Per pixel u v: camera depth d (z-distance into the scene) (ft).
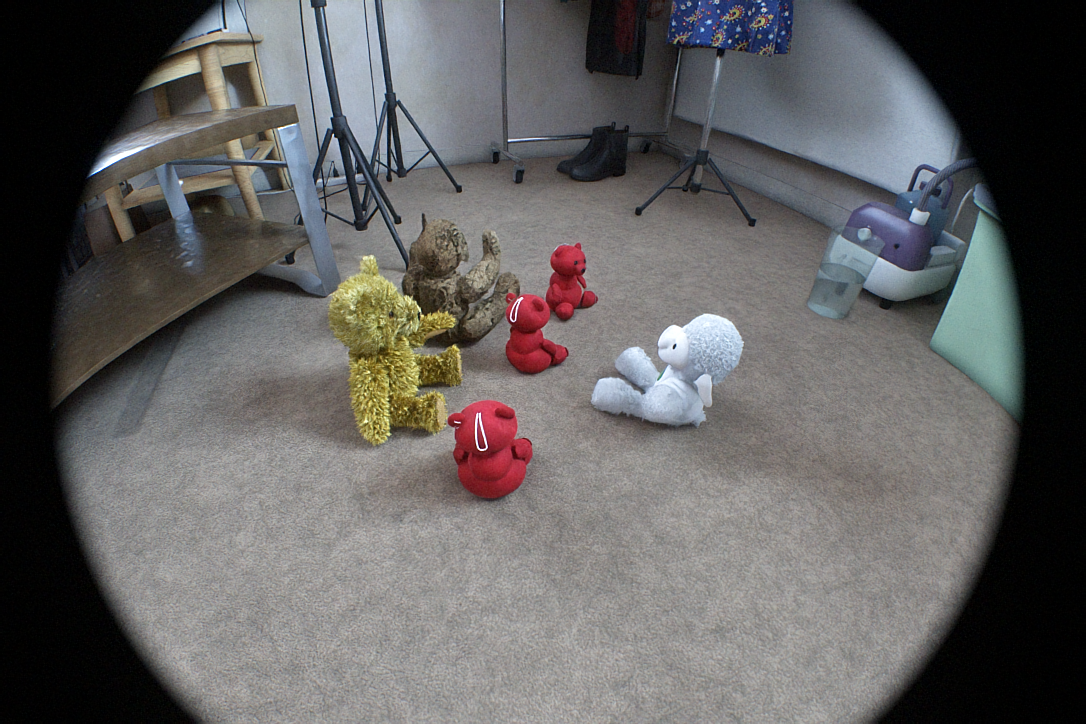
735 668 1.432
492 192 5.611
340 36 5.160
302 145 2.801
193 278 2.638
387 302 2.056
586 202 5.316
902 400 2.535
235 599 1.587
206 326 3.138
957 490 1.978
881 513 1.909
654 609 1.614
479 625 1.567
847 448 2.236
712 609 1.606
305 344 2.950
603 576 1.721
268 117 2.493
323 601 1.612
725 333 1.952
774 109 4.801
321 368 2.745
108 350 2.020
